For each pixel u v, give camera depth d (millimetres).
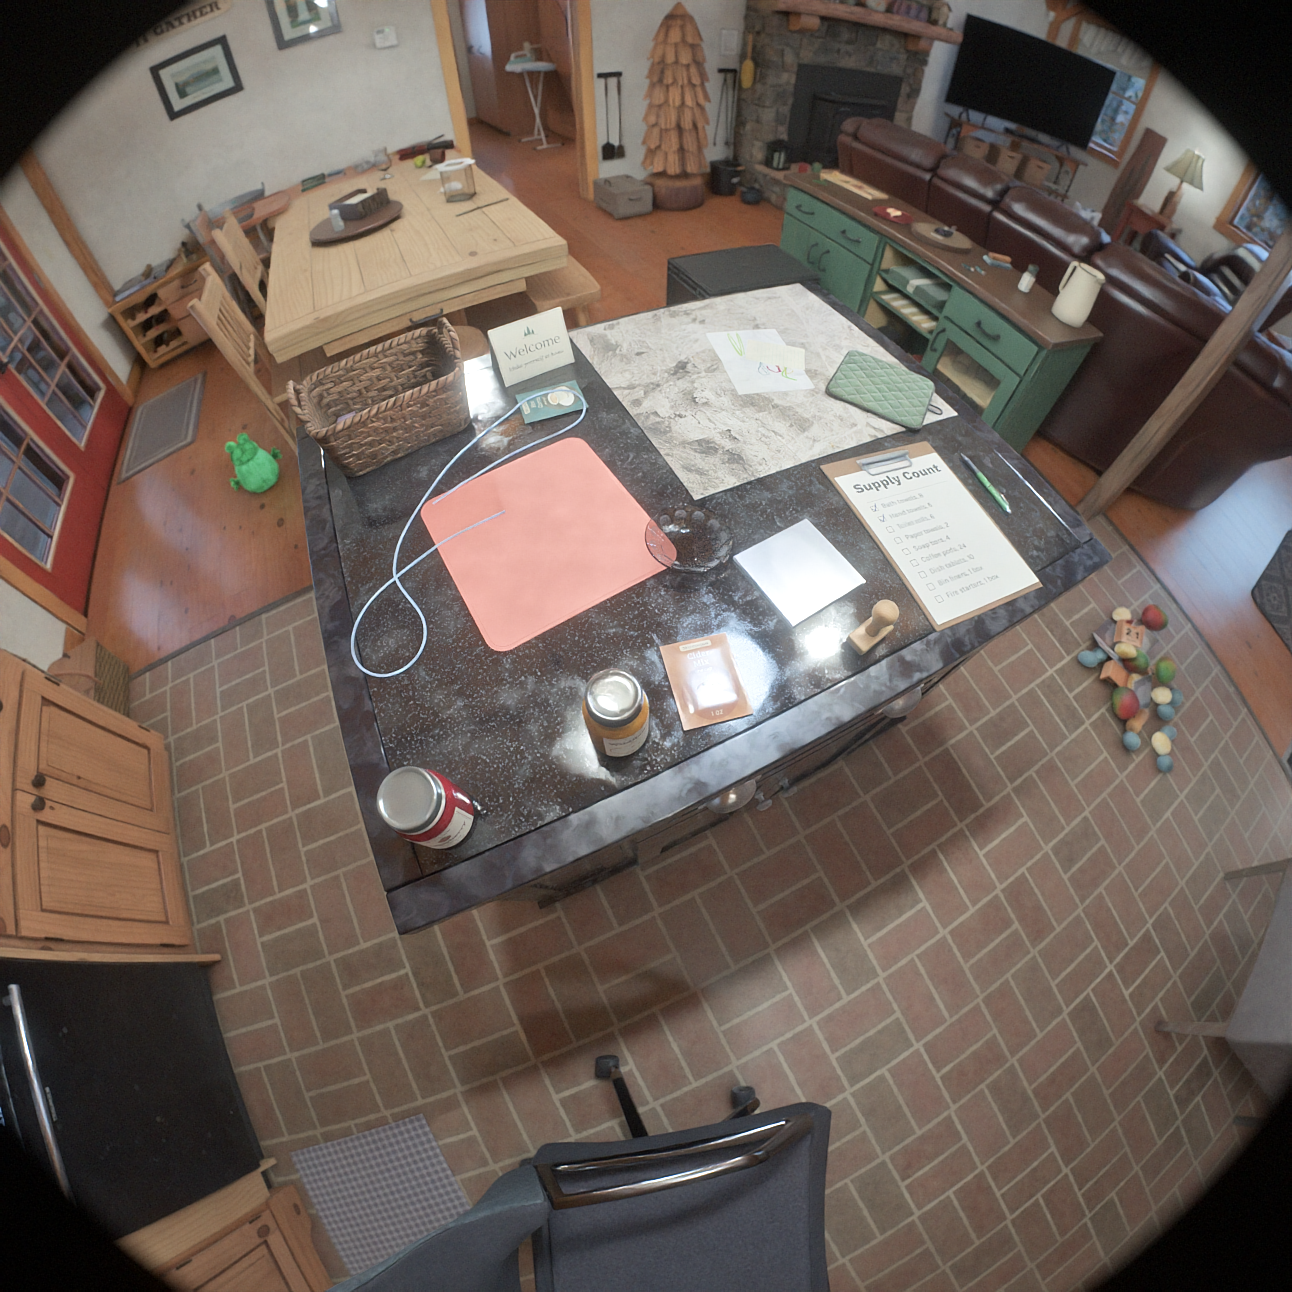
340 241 1696
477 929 1320
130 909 997
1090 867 1327
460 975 1264
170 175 1986
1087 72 2491
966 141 3468
